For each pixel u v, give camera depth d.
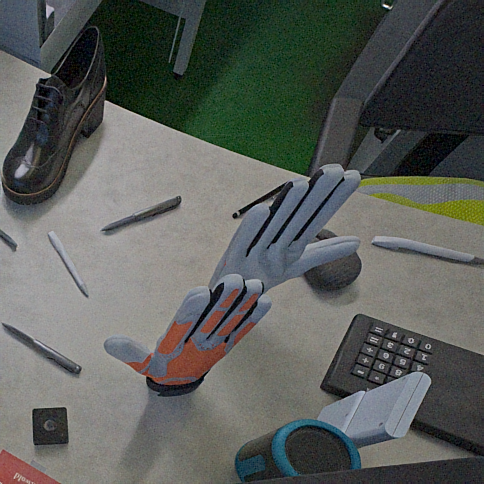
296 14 1.953
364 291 0.637
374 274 0.647
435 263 0.651
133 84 1.859
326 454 0.448
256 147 1.735
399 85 0.936
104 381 0.591
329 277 0.613
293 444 0.453
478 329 0.614
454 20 0.853
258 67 1.870
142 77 1.870
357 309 0.628
